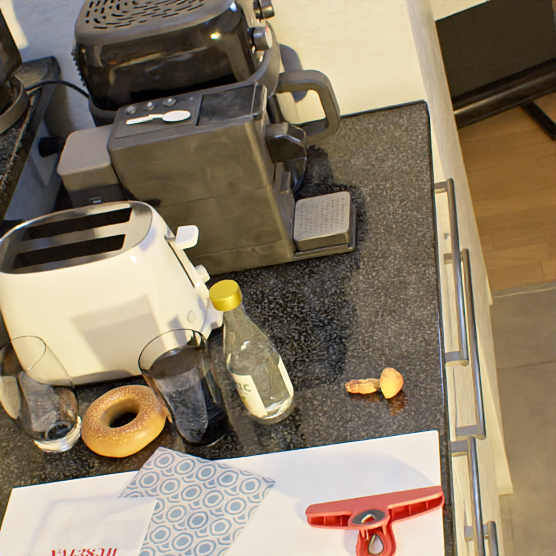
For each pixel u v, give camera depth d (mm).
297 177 1759
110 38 1606
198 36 1588
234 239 1630
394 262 1601
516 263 2950
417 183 1722
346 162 1808
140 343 1519
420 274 1569
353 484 1327
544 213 3068
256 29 1637
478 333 2175
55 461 1477
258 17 1676
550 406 2574
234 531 1317
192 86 1628
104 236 1504
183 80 1623
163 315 1509
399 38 1820
